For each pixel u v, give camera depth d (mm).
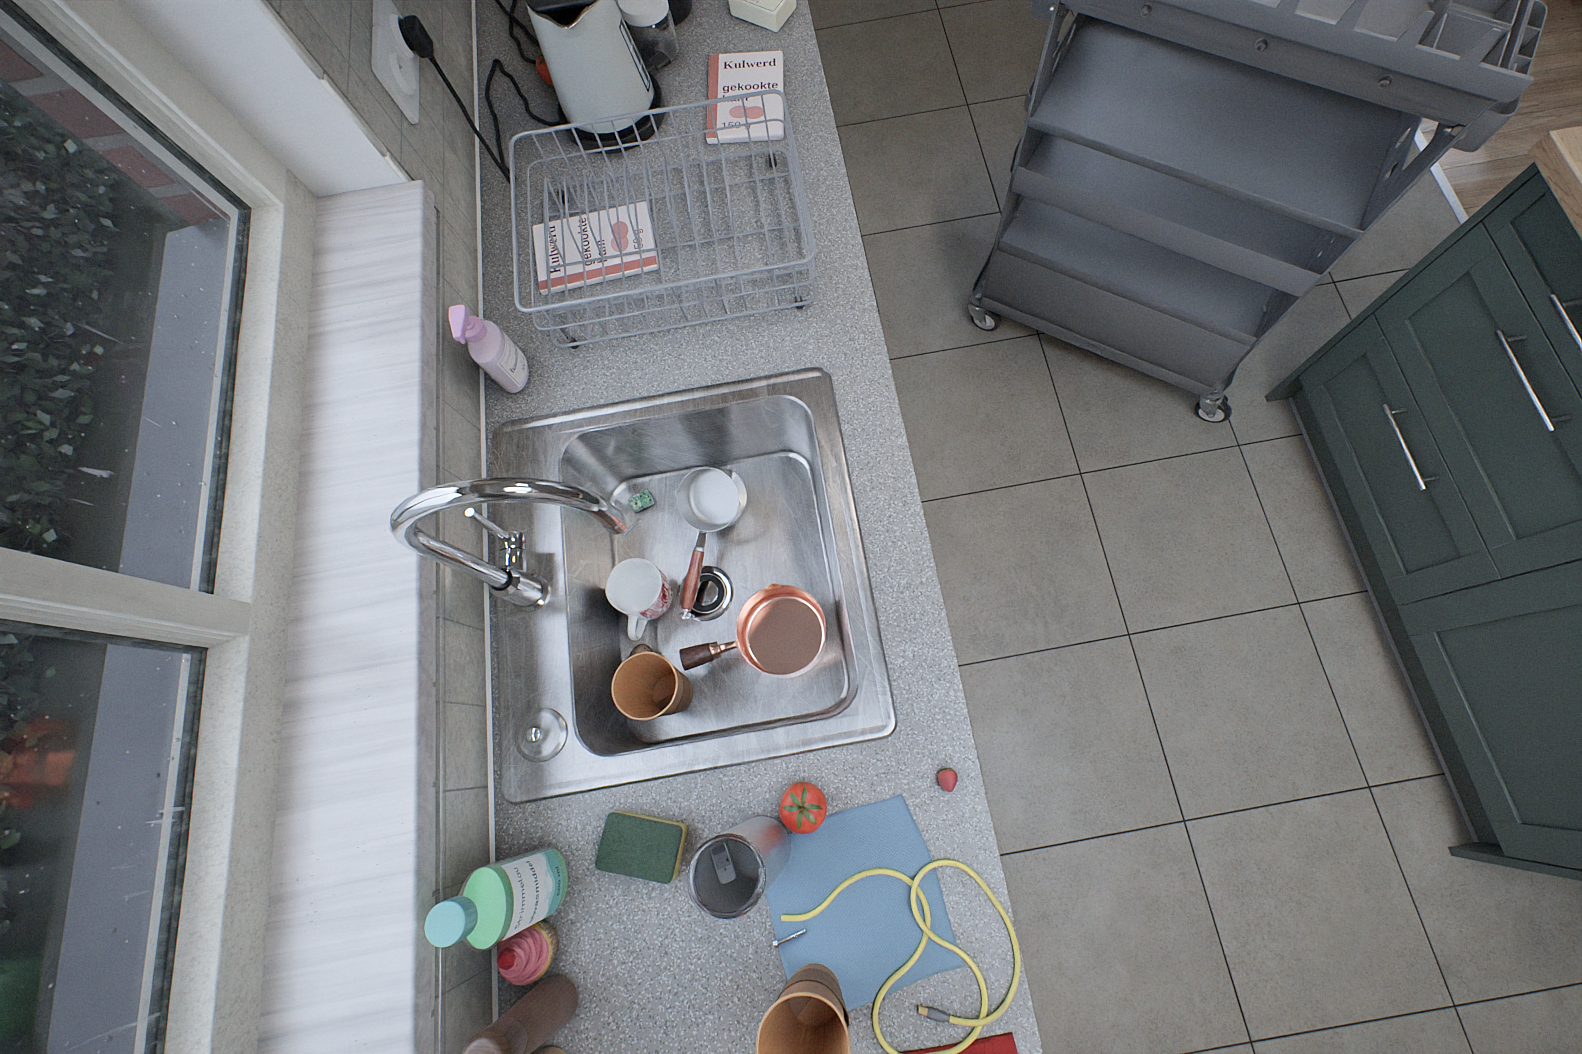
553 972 824
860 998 800
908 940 816
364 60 901
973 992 798
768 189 1151
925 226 2197
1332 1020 1525
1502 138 2195
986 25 2439
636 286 1106
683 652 1023
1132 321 1737
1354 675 1736
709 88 1205
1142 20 1116
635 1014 807
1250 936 1579
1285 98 1384
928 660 912
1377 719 1703
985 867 836
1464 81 938
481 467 1017
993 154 2270
